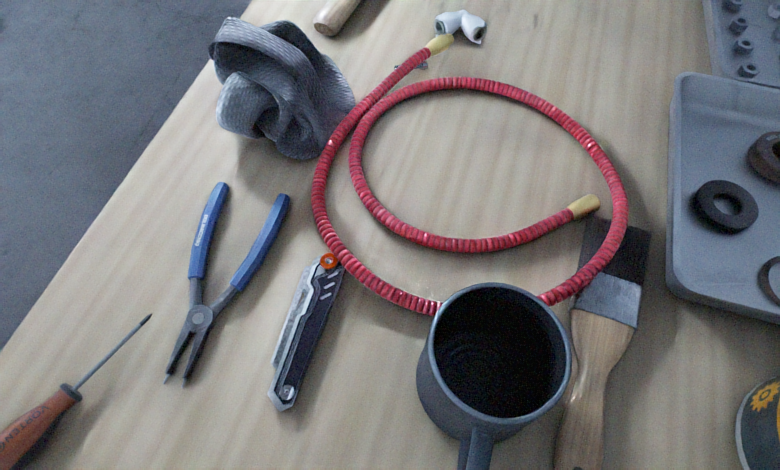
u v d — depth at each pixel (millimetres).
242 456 337
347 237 425
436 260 414
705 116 498
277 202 424
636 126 493
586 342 366
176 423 347
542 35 561
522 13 580
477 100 508
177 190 448
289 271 408
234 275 393
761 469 320
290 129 473
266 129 452
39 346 374
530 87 519
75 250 416
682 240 425
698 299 384
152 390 359
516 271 410
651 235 429
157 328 382
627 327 371
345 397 358
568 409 345
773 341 382
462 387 356
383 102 488
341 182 454
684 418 353
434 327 291
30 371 364
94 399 355
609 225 416
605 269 394
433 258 415
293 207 440
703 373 369
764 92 473
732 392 362
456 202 444
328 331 382
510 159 470
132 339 377
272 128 447
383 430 347
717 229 431
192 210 437
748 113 493
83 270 406
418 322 387
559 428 343
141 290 398
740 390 363
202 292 398
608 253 386
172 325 383
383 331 383
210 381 362
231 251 417
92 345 375
